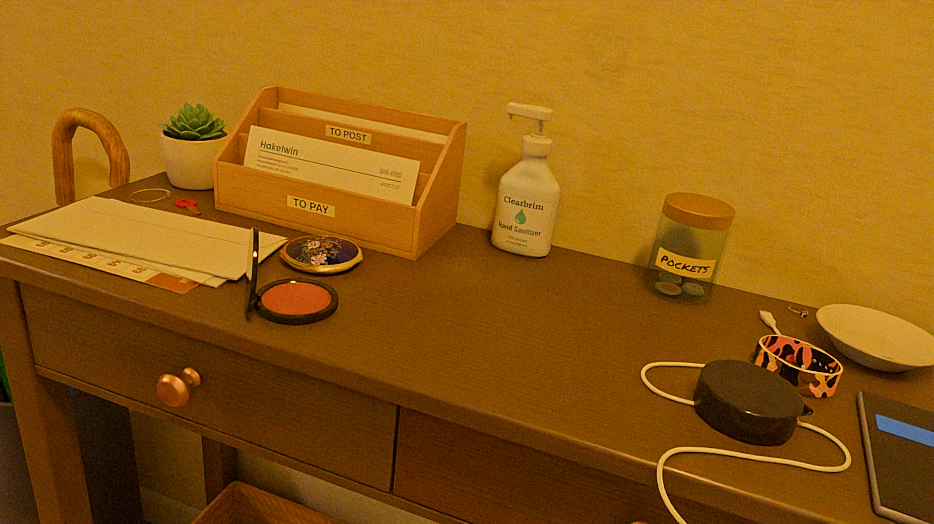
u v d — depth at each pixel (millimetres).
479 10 722
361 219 698
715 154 693
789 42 633
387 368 510
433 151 727
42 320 645
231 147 755
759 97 659
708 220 631
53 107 991
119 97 940
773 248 709
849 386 563
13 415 917
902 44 603
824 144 655
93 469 1016
